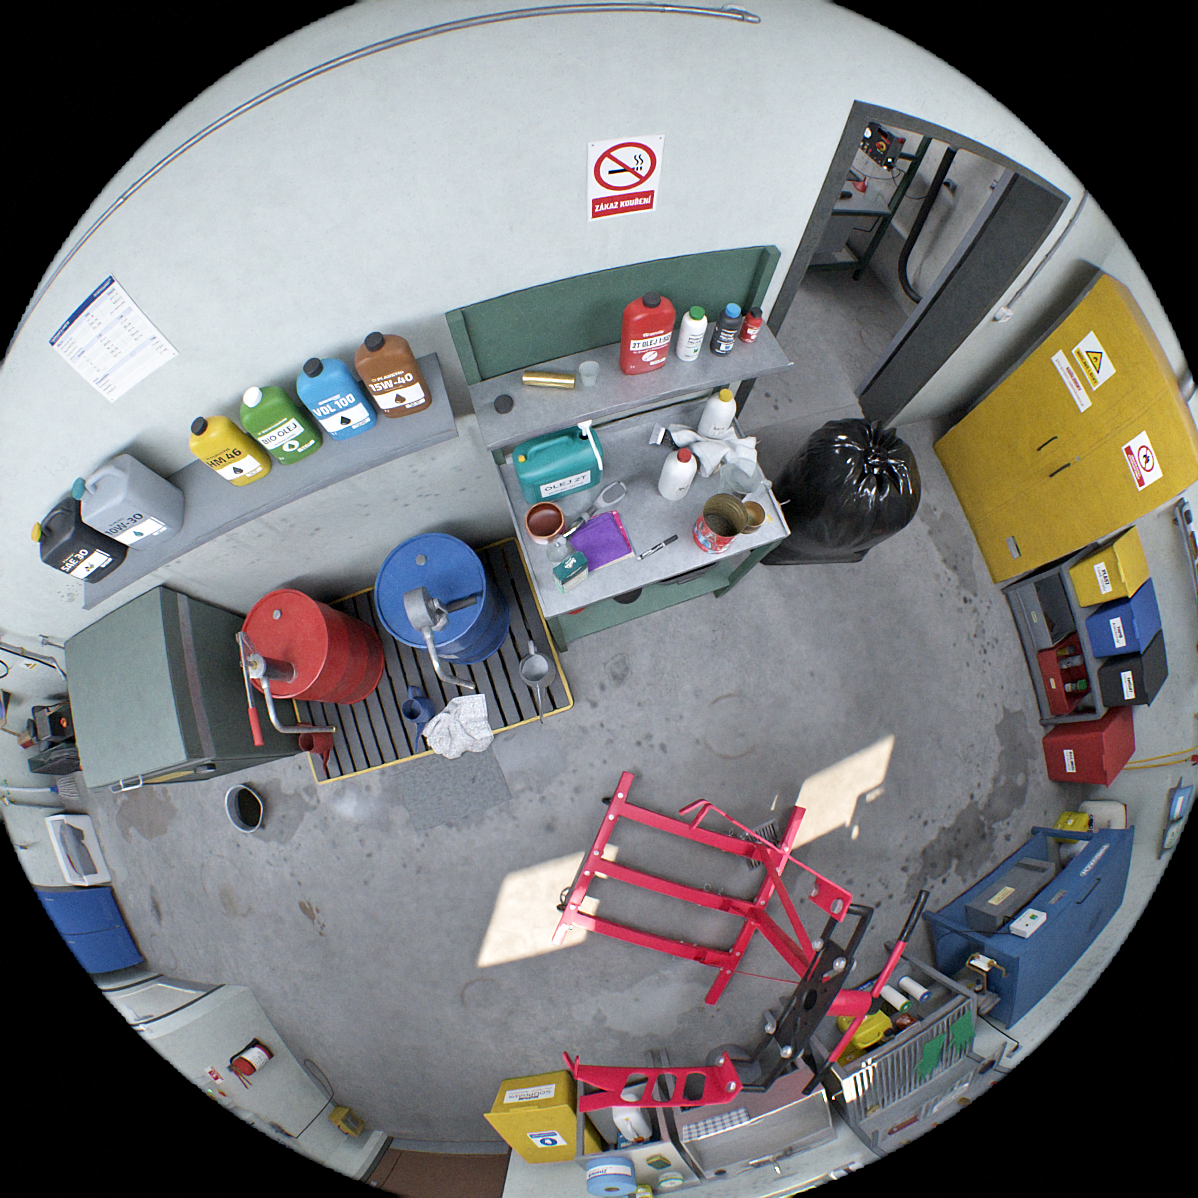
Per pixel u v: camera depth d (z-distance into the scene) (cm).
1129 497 140.0
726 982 201.7
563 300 110.3
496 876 225.3
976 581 259.2
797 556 241.9
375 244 79.3
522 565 242.2
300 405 112.8
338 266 80.4
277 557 179.6
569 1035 205.4
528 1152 148.7
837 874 225.3
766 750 239.6
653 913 222.1
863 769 237.1
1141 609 156.4
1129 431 127.8
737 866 227.1
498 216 84.0
